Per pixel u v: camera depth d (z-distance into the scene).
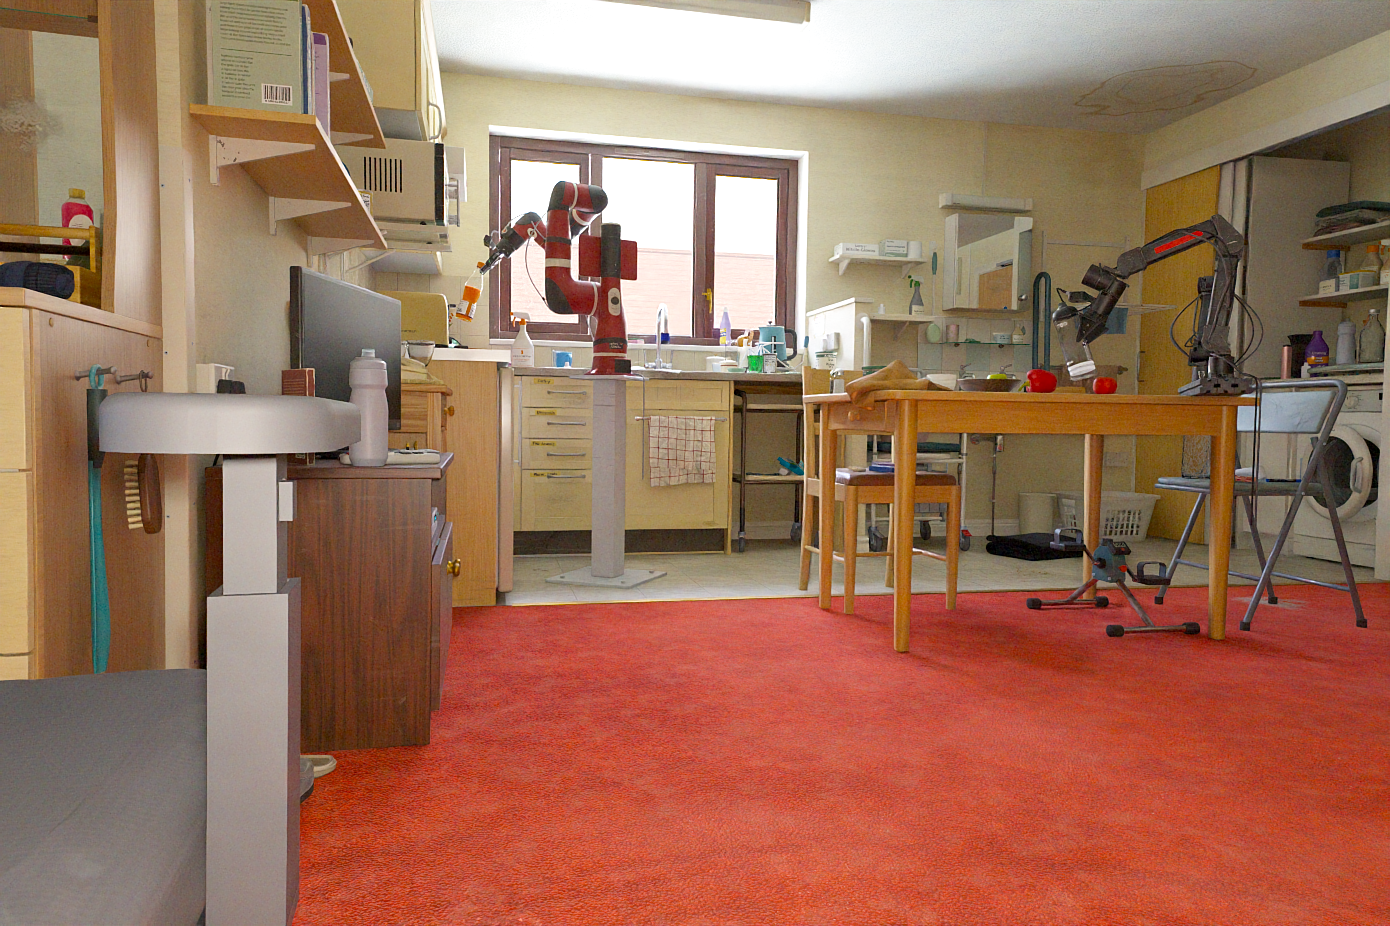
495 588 3.234
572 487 4.318
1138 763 1.818
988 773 1.748
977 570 4.139
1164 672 2.490
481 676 2.345
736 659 2.541
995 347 5.400
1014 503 5.480
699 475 4.413
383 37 3.079
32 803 0.447
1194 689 2.336
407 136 3.399
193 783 0.497
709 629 2.899
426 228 3.188
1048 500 5.272
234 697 0.467
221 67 1.752
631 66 4.555
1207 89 4.817
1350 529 4.457
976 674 2.431
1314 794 1.690
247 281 2.136
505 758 1.786
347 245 2.890
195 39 1.768
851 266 5.191
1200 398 2.752
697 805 1.580
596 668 2.431
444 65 4.590
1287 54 4.376
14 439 1.176
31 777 0.478
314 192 2.298
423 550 1.838
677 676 2.365
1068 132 5.445
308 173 2.119
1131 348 5.603
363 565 1.815
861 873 1.355
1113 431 2.760
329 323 2.069
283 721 0.473
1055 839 1.479
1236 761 1.843
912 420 2.610
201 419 0.371
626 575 3.795
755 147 5.039
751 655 2.587
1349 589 3.109
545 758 1.788
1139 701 2.224
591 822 1.509
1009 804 1.609
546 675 2.360
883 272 5.234
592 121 4.842
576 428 4.310
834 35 4.165
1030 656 2.630
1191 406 2.814
